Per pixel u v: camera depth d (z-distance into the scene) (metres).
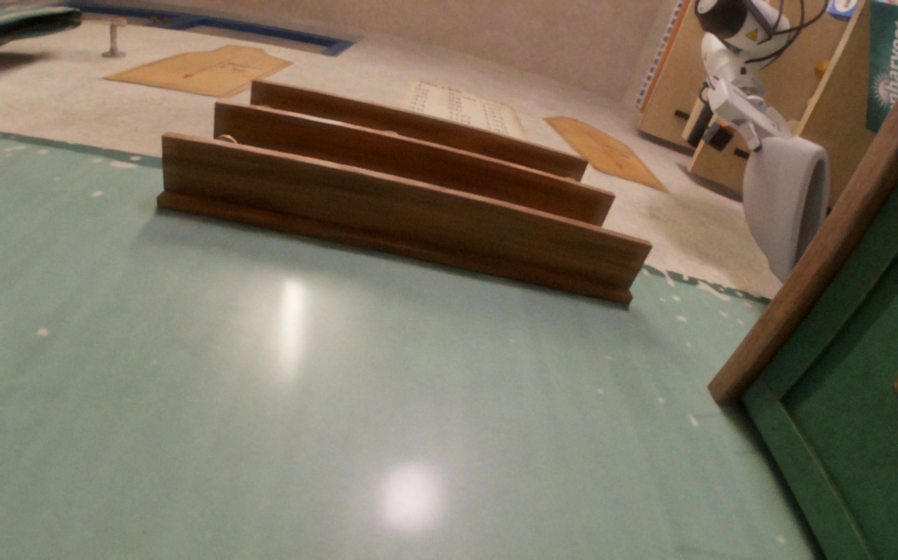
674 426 0.385
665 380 0.436
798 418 0.348
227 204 0.452
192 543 0.208
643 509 0.305
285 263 0.421
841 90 0.727
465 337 0.408
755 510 0.325
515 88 1.566
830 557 0.272
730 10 0.627
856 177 0.304
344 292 0.412
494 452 0.316
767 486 0.350
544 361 0.411
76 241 0.358
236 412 0.282
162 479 0.230
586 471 0.322
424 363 0.368
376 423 0.309
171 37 1.068
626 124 1.653
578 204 0.621
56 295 0.304
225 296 0.364
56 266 0.327
